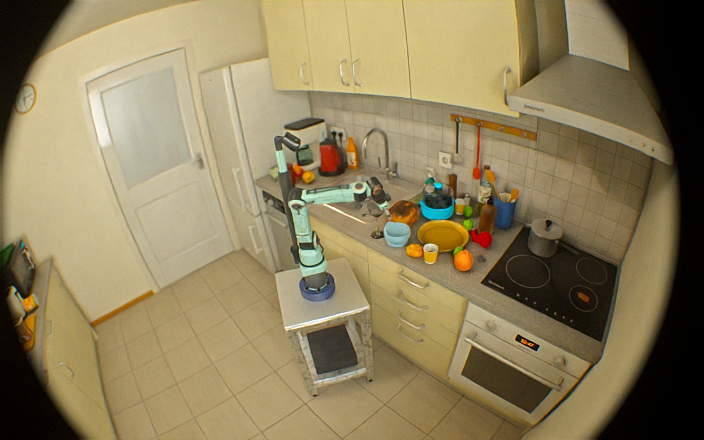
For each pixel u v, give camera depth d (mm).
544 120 1112
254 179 2254
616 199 935
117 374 1720
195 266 2832
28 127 1317
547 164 1187
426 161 1770
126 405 1486
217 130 2290
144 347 1998
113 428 1255
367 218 1619
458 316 1241
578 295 925
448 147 1608
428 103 1580
